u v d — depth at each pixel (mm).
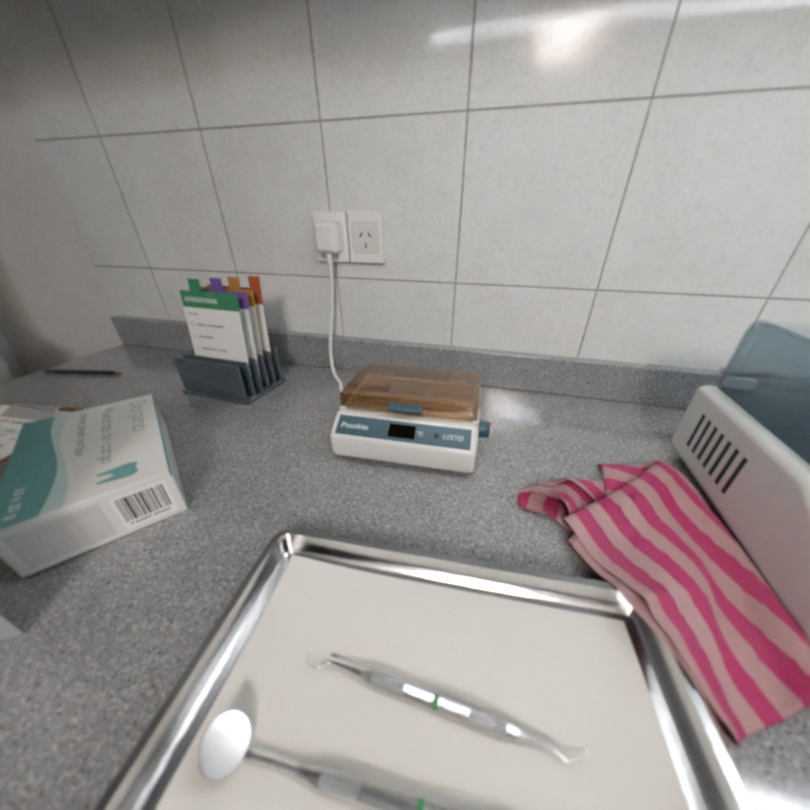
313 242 508
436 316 517
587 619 219
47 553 246
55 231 636
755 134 335
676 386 457
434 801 150
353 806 149
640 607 207
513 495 321
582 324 467
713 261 394
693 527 275
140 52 440
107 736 170
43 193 600
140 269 620
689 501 289
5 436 396
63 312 745
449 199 433
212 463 361
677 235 391
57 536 245
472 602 229
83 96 488
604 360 479
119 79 463
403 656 200
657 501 289
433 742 167
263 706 179
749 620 216
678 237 391
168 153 498
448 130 397
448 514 300
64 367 592
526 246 437
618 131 359
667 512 284
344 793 148
